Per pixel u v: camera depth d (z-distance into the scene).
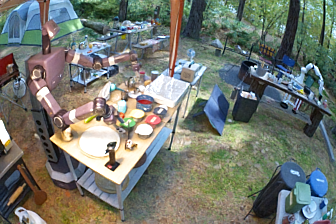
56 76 1.150
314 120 2.918
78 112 0.942
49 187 1.591
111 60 1.491
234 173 2.210
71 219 1.375
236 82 4.599
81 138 1.158
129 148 1.160
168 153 2.368
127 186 1.534
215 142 2.657
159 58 5.093
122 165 1.084
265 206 1.456
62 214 1.382
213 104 3.022
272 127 3.187
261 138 2.870
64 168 1.594
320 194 1.071
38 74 0.918
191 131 2.786
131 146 1.172
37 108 1.245
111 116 0.986
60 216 1.353
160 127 1.427
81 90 3.250
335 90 7.008
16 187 1.209
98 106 0.890
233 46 8.190
